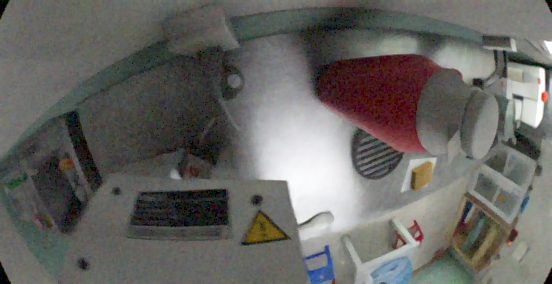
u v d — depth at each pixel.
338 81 0.302
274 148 0.465
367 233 1.776
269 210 0.094
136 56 0.237
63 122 0.362
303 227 0.549
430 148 0.155
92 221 0.067
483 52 0.423
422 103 0.143
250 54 0.389
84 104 0.364
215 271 0.064
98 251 0.055
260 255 0.072
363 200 0.552
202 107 0.415
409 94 0.158
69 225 0.590
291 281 0.063
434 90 0.134
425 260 2.390
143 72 0.370
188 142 0.438
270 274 0.065
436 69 0.144
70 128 0.392
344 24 0.346
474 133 0.098
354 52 0.407
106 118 0.389
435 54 0.420
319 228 0.557
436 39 0.404
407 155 0.518
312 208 0.537
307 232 0.569
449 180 0.596
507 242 0.974
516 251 0.790
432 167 0.522
